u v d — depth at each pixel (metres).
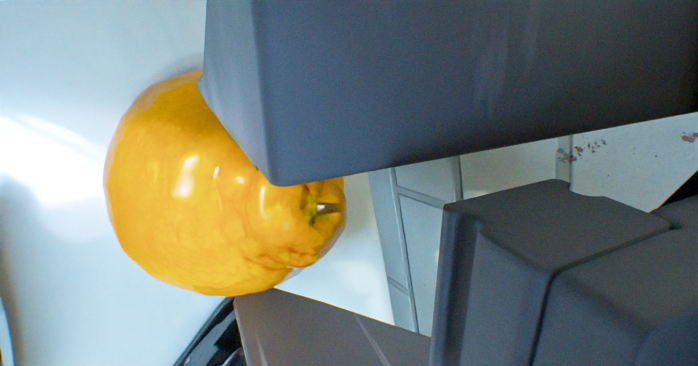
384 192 0.349
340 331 0.103
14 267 0.121
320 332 0.102
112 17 0.122
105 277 0.135
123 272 0.138
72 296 0.131
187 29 0.134
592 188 0.184
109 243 0.134
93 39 0.121
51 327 0.129
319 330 0.103
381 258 0.208
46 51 0.115
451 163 0.262
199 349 0.149
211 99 0.057
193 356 0.148
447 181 0.271
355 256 0.195
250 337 0.100
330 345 0.099
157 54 0.131
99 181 0.129
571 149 0.187
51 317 0.129
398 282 0.382
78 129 0.123
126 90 0.128
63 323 0.131
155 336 0.148
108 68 0.124
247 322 0.105
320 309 0.110
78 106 0.122
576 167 0.188
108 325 0.139
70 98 0.120
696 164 0.147
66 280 0.129
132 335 0.144
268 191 0.079
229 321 0.147
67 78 0.119
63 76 0.118
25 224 0.120
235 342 0.148
